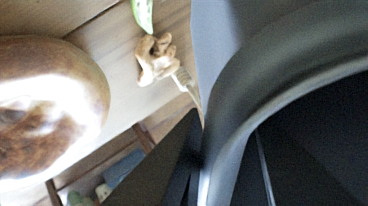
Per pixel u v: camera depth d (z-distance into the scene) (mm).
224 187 95
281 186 84
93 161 1963
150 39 437
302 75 80
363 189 180
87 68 394
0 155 431
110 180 1731
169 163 98
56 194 1712
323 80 69
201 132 122
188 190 107
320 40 79
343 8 80
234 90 88
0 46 333
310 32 80
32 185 559
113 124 545
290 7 101
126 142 1981
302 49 80
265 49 83
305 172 86
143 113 560
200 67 192
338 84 215
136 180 95
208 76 174
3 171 437
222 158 82
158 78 494
